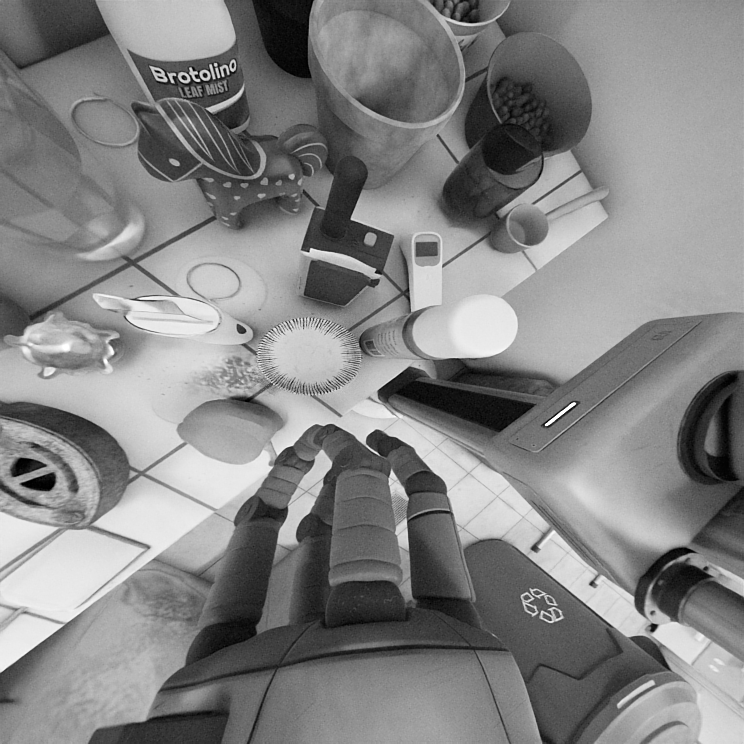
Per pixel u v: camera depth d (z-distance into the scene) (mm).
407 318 190
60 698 591
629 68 292
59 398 243
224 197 203
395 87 243
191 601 953
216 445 218
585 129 304
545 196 367
